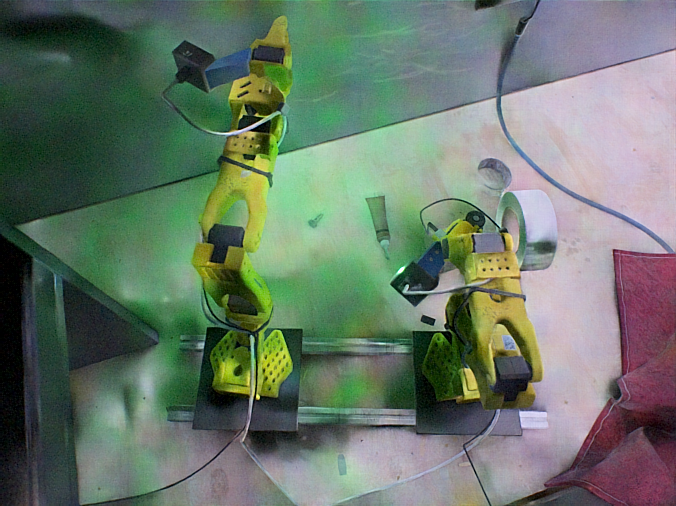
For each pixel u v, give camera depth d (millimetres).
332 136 850
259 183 501
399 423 635
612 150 846
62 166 708
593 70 942
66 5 509
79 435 649
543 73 884
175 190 814
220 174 506
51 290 433
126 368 687
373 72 742
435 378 651
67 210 812
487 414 633
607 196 806
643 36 881
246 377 584
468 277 506
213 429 627
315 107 770
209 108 700
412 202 802
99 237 776
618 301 723
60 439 378
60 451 373
